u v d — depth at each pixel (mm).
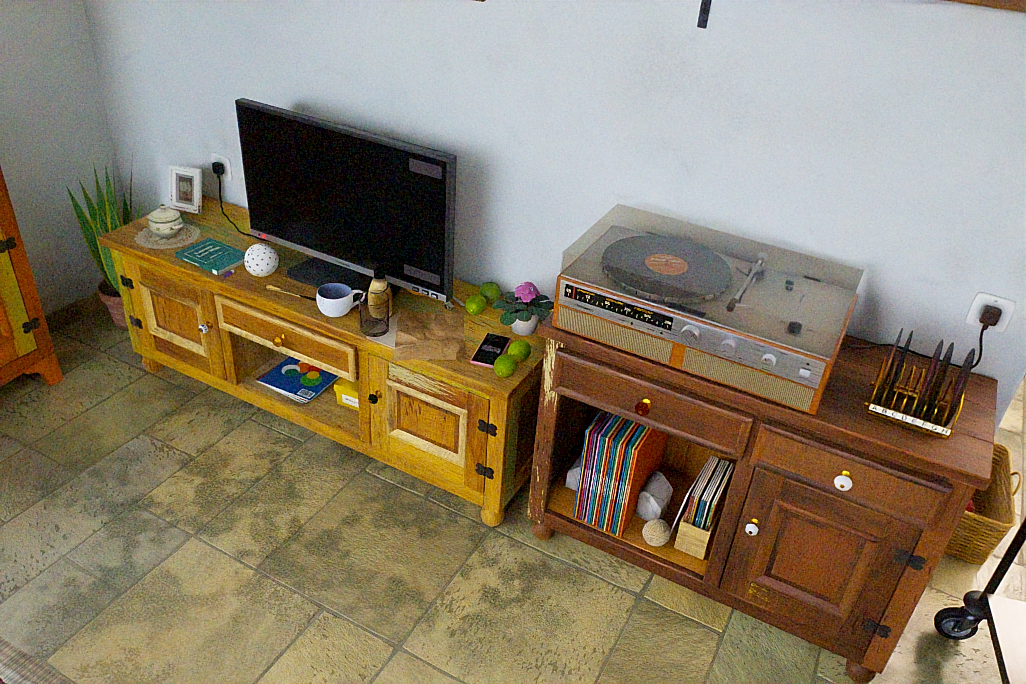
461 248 2521
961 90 1695
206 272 2487
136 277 2671
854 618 1957
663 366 1863
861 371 1901
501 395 2097
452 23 2181
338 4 2324
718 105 1947
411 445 2400
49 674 1940
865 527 1826
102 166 3082
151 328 2759
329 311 2282
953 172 1773
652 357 1855
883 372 1903
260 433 2706
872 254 1936
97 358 2986
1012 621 2016
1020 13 1589
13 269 2582
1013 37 1612
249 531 2353
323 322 2301
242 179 2787
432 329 2299
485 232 2449
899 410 1784
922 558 1790
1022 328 1853
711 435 1885
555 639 2121
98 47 2882
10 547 2249
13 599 2111
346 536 2362
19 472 2486
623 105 2059
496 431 2201
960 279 1868
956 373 1920
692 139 2015
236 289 2418
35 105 2780
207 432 2693
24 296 2639
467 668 2033
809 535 1909
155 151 2994
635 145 2093
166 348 2781
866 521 1817
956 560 2444
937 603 2303
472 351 2231
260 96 2626
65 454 2563
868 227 1912
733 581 2086
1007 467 2543
